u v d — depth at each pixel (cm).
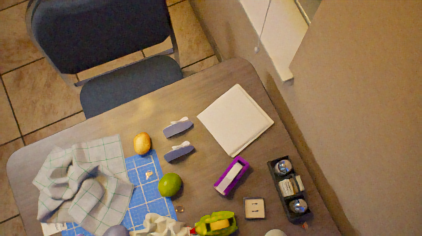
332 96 91.1
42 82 201.9
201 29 208.3
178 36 207.5
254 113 118.4
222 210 112.9
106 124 119.4
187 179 115.2
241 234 111.3
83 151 116.1
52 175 112.1
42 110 198.4
